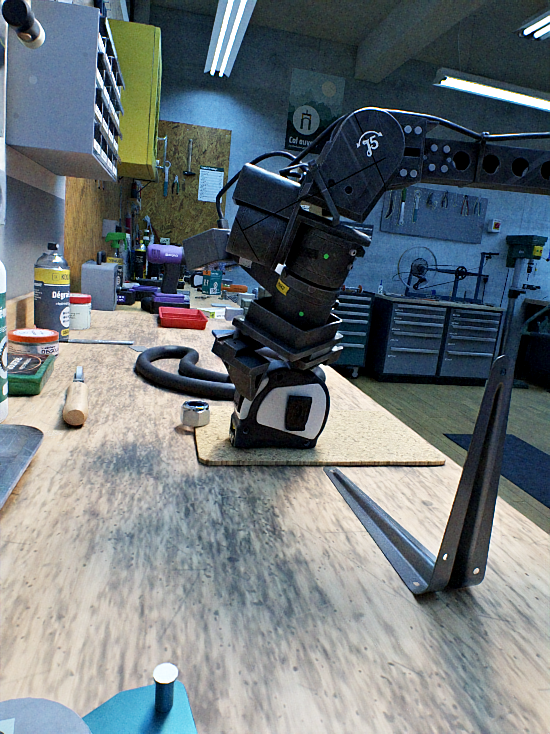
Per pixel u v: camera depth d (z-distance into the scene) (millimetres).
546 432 3510
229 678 223
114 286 1466
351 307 4328
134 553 309
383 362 4452
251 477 433
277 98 4228
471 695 225
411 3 3272
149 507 365
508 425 3590
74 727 155
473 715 214
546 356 5044
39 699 163
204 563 307
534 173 413
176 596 274
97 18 788
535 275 5192
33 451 382
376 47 3844
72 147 826
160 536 330
